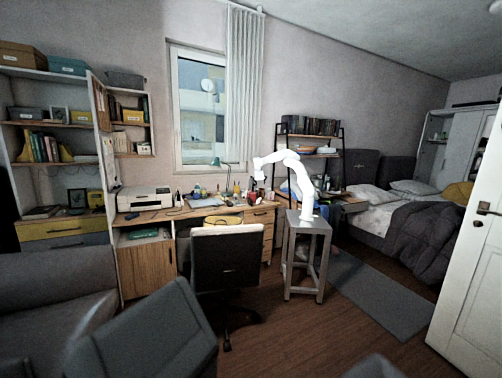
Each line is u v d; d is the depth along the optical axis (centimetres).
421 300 177.0
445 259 176.2
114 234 146.9
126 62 171.5
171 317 64.9
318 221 165.4
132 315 58.6
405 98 354.5
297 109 259.5
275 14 214.1
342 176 296.9
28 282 98.6
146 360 55.3
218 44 200.2
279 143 259.3
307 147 250.4
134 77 158.7
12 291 96.3
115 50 166.5
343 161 273.5
